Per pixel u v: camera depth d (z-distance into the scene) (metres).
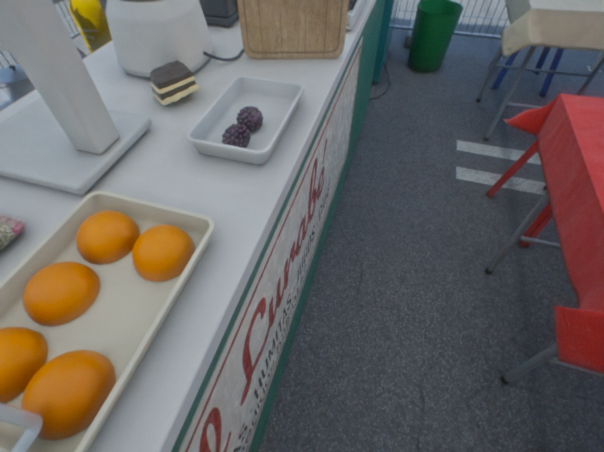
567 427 1.075
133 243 0.417
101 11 2.336
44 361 0.331
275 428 1.077
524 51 2.747
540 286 1.388
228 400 0.558
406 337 1.260
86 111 0.455
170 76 0.589
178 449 0.404
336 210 1.666
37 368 0.323
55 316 0.347
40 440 0.291
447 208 1.667
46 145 0.517
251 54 0.738
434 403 1.117
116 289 0.383
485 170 1.841
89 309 0.368
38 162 0.491
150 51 0.643
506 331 1.270
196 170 0.514
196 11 0.667
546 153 0.976
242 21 0.688
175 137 0.568
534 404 1.114
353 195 1.730
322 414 1.101
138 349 0.312
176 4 0.622
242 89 0.640
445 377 1.169
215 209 0.463
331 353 1.226
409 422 1.083
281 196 0.489
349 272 1.441
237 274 0.397
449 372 1.179
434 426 1.076
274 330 0.807
